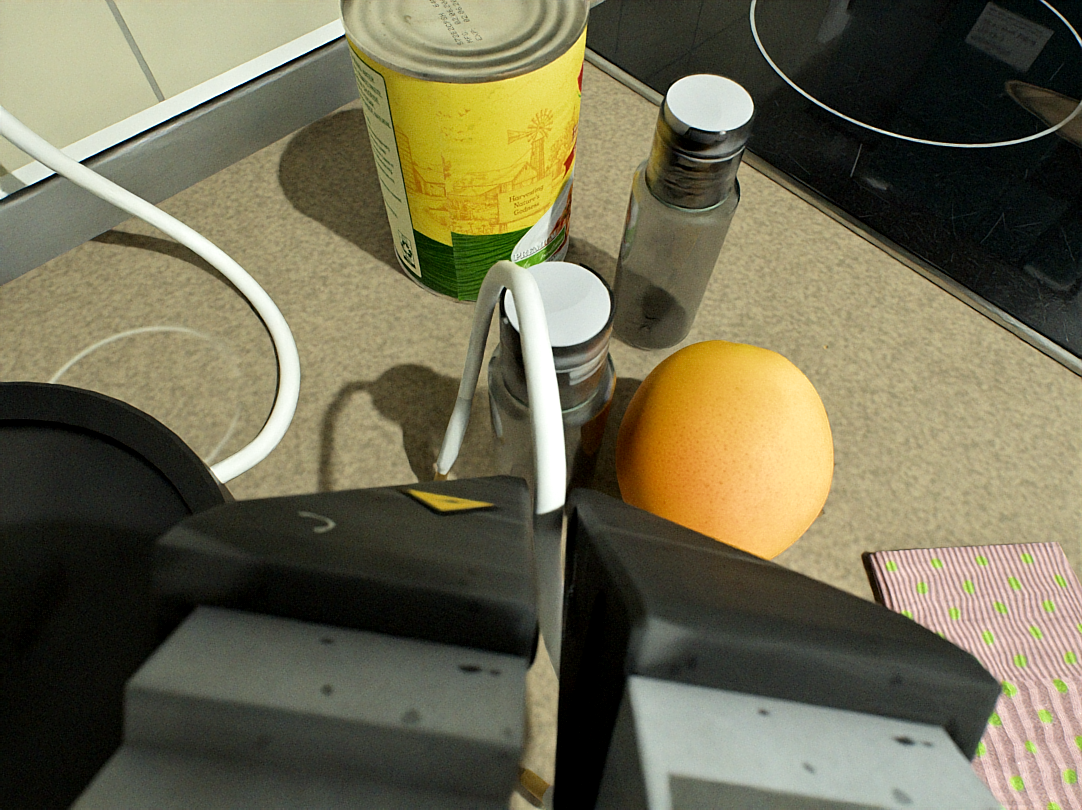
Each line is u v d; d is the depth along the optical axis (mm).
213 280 277
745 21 371
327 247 288
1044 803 190
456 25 203
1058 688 205
